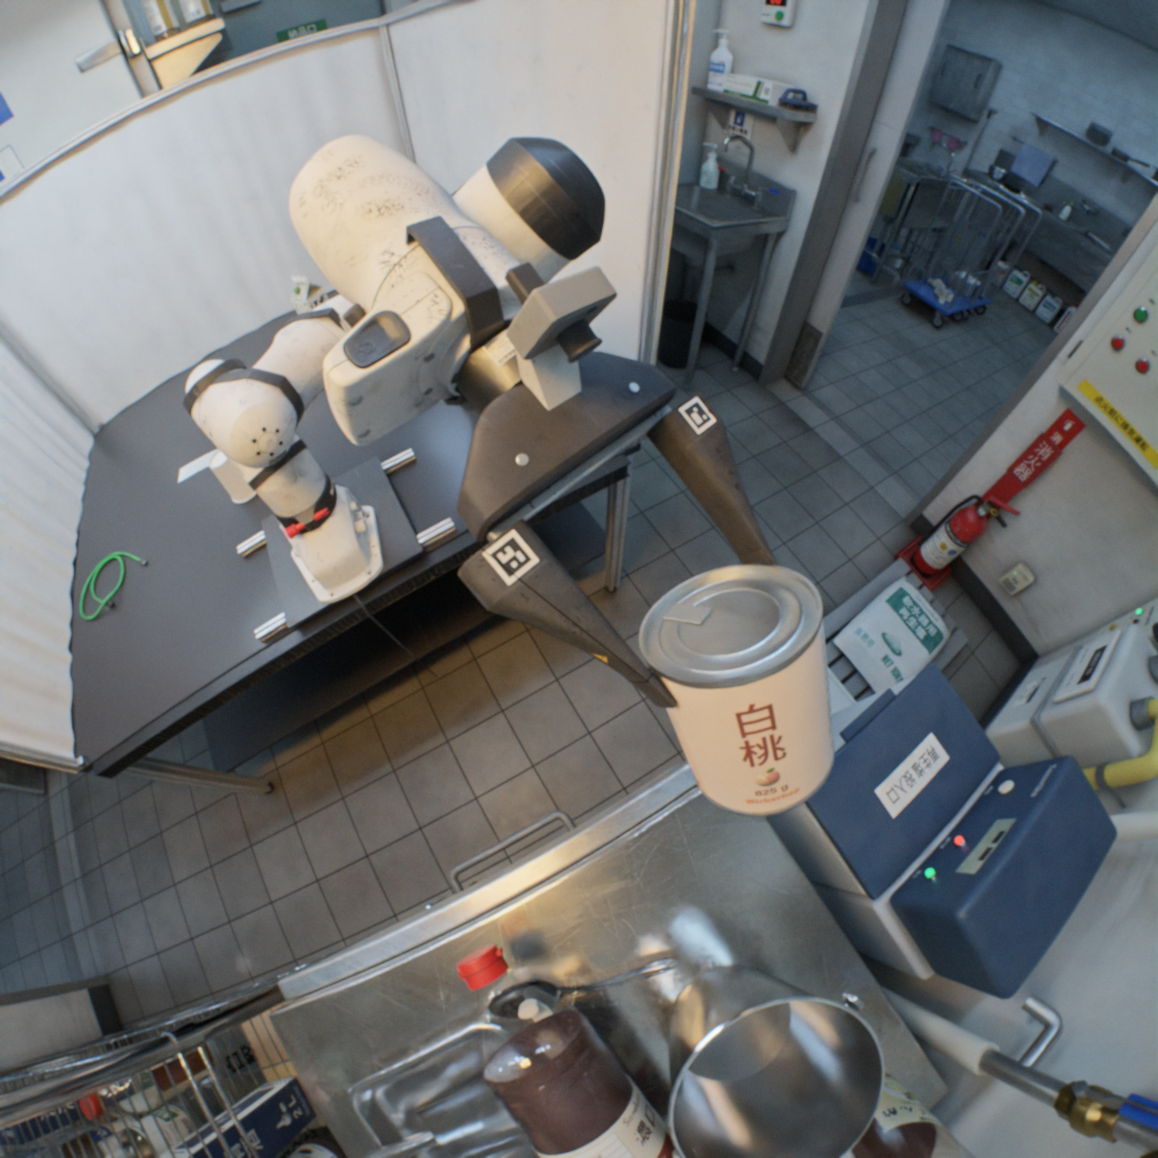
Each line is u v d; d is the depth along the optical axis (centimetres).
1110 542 95.1
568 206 23.8
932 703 59.6
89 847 110.0
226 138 74.6
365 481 88.1
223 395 45.9
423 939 42.5
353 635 126.3
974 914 34.7
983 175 256.1
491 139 73.3
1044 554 119.1
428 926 43.2
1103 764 51.0
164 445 101.6
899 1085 27.0
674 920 41.1
